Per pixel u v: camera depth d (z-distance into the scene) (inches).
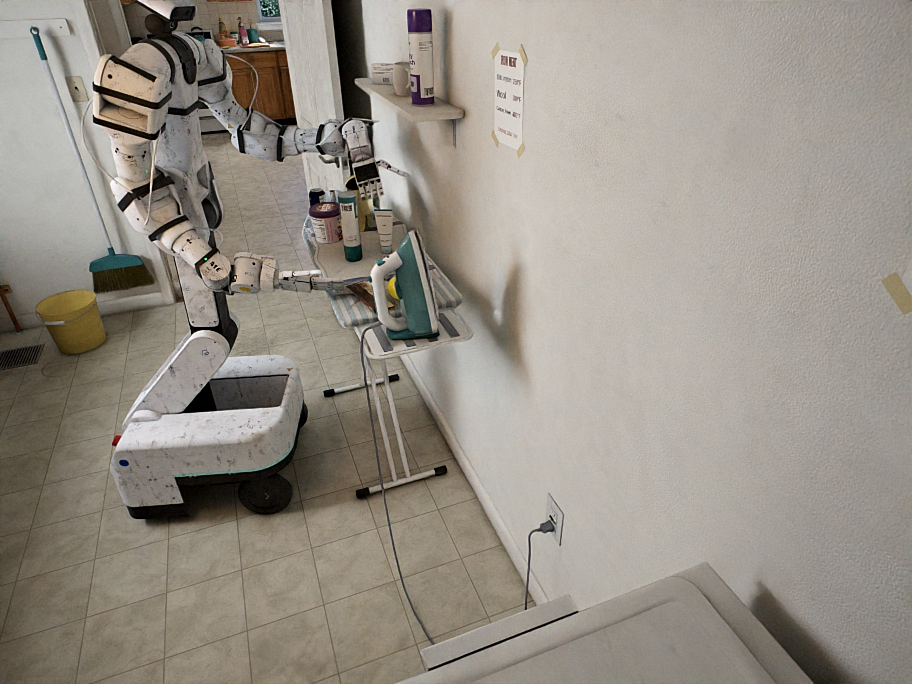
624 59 37.37
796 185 27.77
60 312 124.37
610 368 46.40
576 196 45.92
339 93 97.56
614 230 42.14
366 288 67.45
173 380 78.63
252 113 78.29
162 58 56.90
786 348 30.21
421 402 106.78
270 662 67.07
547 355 56.50
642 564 47.93
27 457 95.93
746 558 36.23
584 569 58.55
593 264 45.63
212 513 85.57
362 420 102.74
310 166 129.15
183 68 61.16
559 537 62.28
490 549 79.69
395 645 68.57
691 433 38.72
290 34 115.48
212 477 79.86
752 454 33.97
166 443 76.45
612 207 41.80
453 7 60.46
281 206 195.90
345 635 69.67
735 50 29.42
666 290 38.13
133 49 55.93
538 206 52.08
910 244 23.54
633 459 45.97
